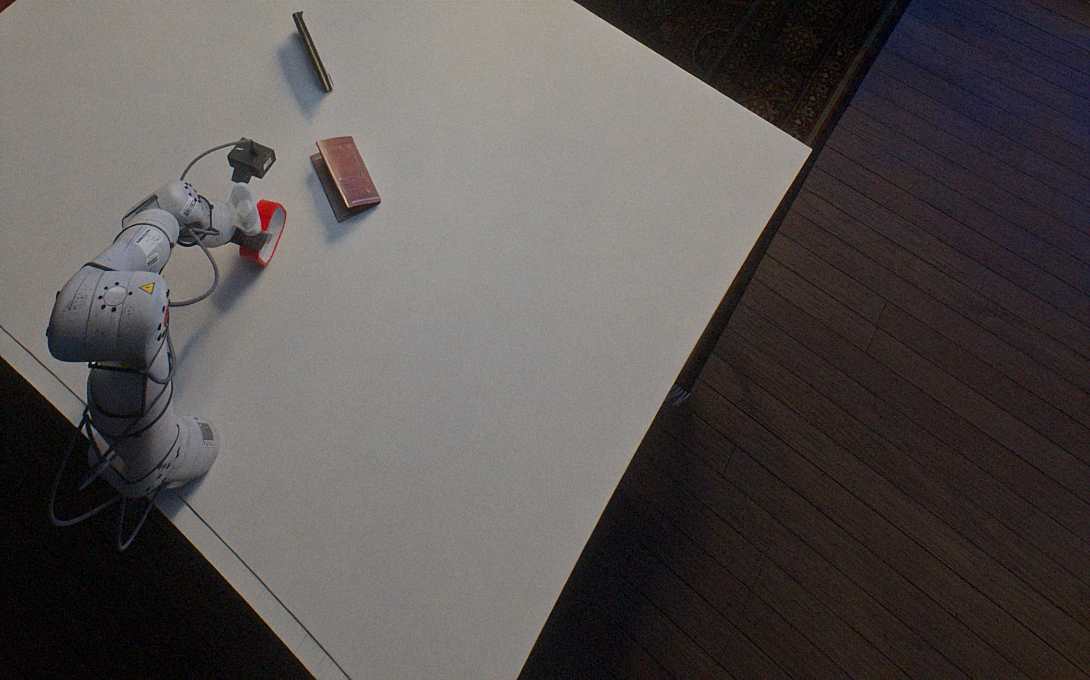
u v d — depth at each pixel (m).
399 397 1.547
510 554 1.447
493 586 1.429
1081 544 2.226
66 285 0.936
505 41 1.869
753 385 2.353
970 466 2.286
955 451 2.299
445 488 1.486
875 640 2.131
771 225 2.538
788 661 2.109
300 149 1.756
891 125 2.689
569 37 1.874
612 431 1.524
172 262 1.656
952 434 2.315
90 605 2.157
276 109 1.796
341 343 1.587
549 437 1.519
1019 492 2.266
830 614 2.147
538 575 1.436
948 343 2.411
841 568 2.185
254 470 1.501
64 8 1.907
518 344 1.585
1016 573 2.196
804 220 2.553
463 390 1.551
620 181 1.725
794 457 2.282
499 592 1.426
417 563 1.442
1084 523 2.244
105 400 1.040
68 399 1.558
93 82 1.826
